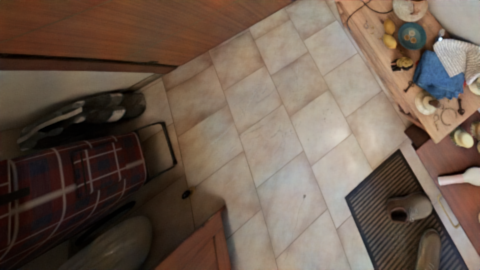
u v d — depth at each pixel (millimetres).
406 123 1514
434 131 806
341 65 1672
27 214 976
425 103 791
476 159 1047
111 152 1243
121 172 1229
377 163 1434
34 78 1155
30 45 997
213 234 1221
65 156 1125
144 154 1374
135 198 1423
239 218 1360
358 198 1368
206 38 1587
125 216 1397
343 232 1321
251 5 1572
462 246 1298
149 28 1231
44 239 1005
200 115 1569
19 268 1193
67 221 1046
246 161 1458
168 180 1443
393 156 1441
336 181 1405
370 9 996
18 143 1279
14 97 1191
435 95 821
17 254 958
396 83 870
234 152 1479
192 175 1445
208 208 1384
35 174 1038
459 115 824
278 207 1369
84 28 1045
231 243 1326
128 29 1166
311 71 1660
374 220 1332
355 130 1504
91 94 1445
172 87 1647
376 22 971
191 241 1118
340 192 1385
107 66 1304
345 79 1632
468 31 836
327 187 1395
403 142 1473
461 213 980
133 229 1285
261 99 1595
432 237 1260
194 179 1438
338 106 1564
